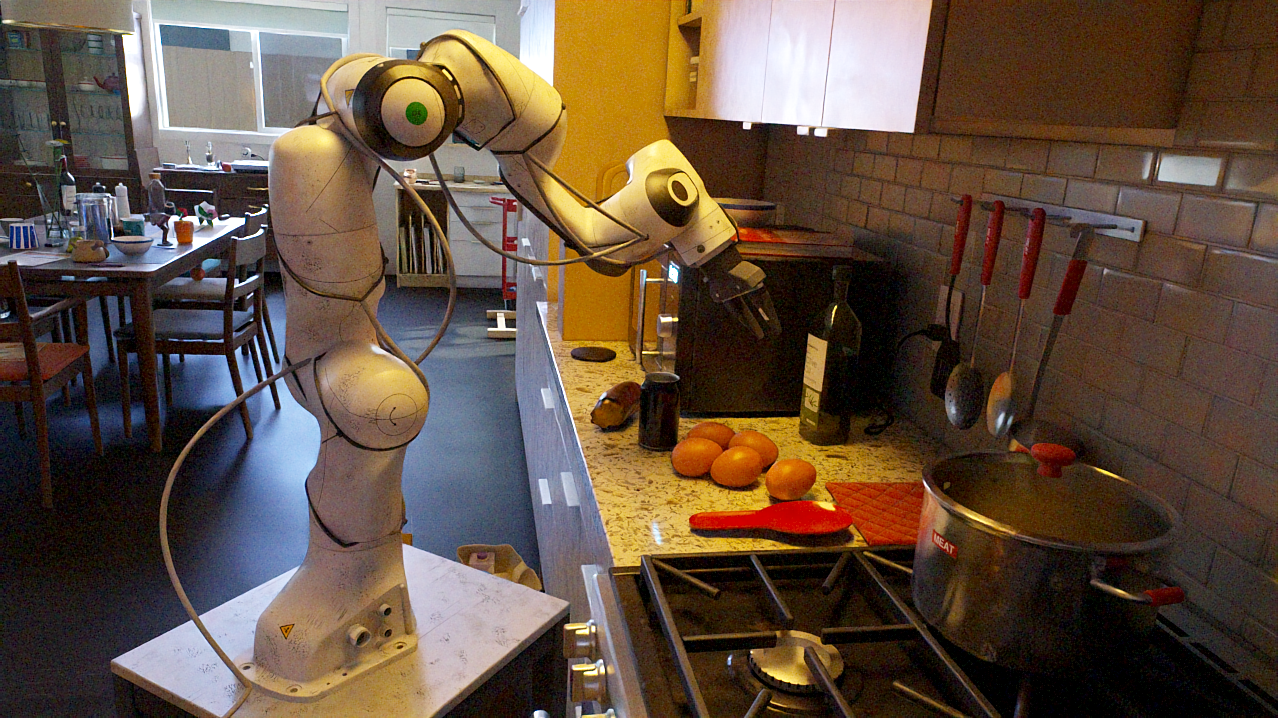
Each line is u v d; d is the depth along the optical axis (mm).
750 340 1576
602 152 2405
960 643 874
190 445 999
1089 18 984
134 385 4371
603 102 2369
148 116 6760
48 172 6434
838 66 1189
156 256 3635
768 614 1005
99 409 4028
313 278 970
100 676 2237
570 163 2398
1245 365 943
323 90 971
